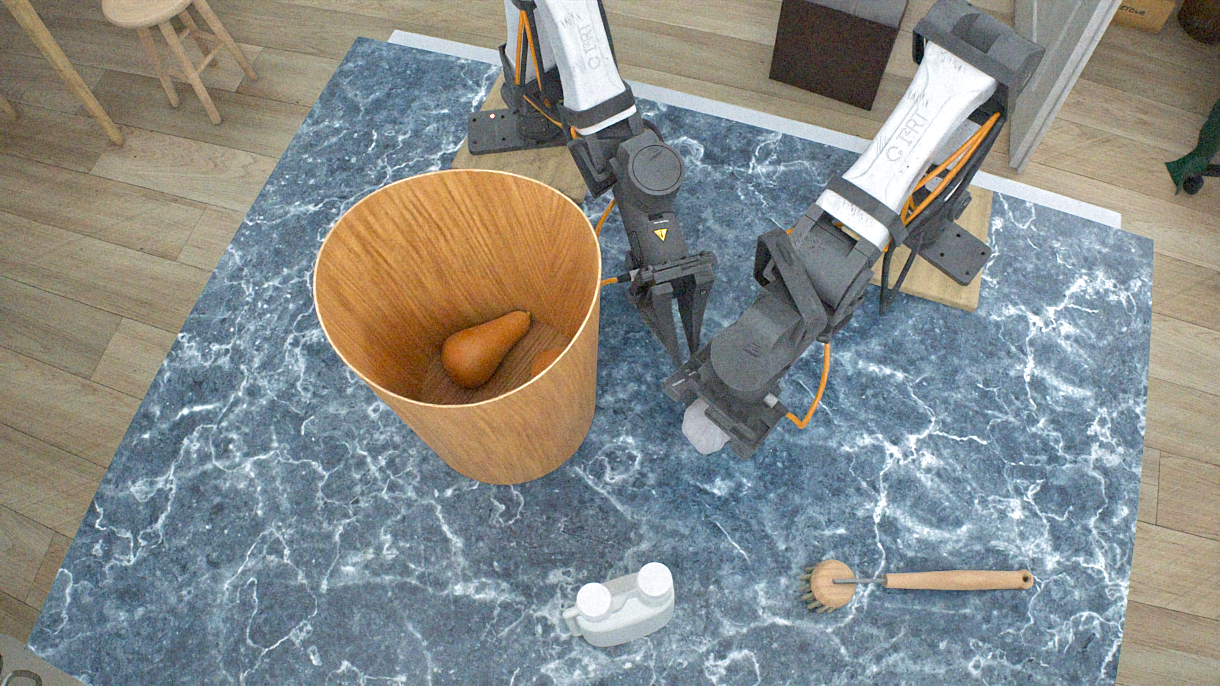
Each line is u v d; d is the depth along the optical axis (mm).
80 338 2104
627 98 885
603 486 982
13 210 2294
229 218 2254
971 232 1104
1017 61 657
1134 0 2435
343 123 1217
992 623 904
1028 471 978
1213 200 2241
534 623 916
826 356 784
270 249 1127
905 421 1009
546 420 818
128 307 2141
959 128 827
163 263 2197
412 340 970
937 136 687
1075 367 1034
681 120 1206
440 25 2544
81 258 2212
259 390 1038
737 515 965
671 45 2487
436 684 888
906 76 2431
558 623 916
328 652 902
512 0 897
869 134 2337
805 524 958
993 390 1024
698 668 893
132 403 2022
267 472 992
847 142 1191
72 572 937
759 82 2421
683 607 921
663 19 2535
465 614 921
